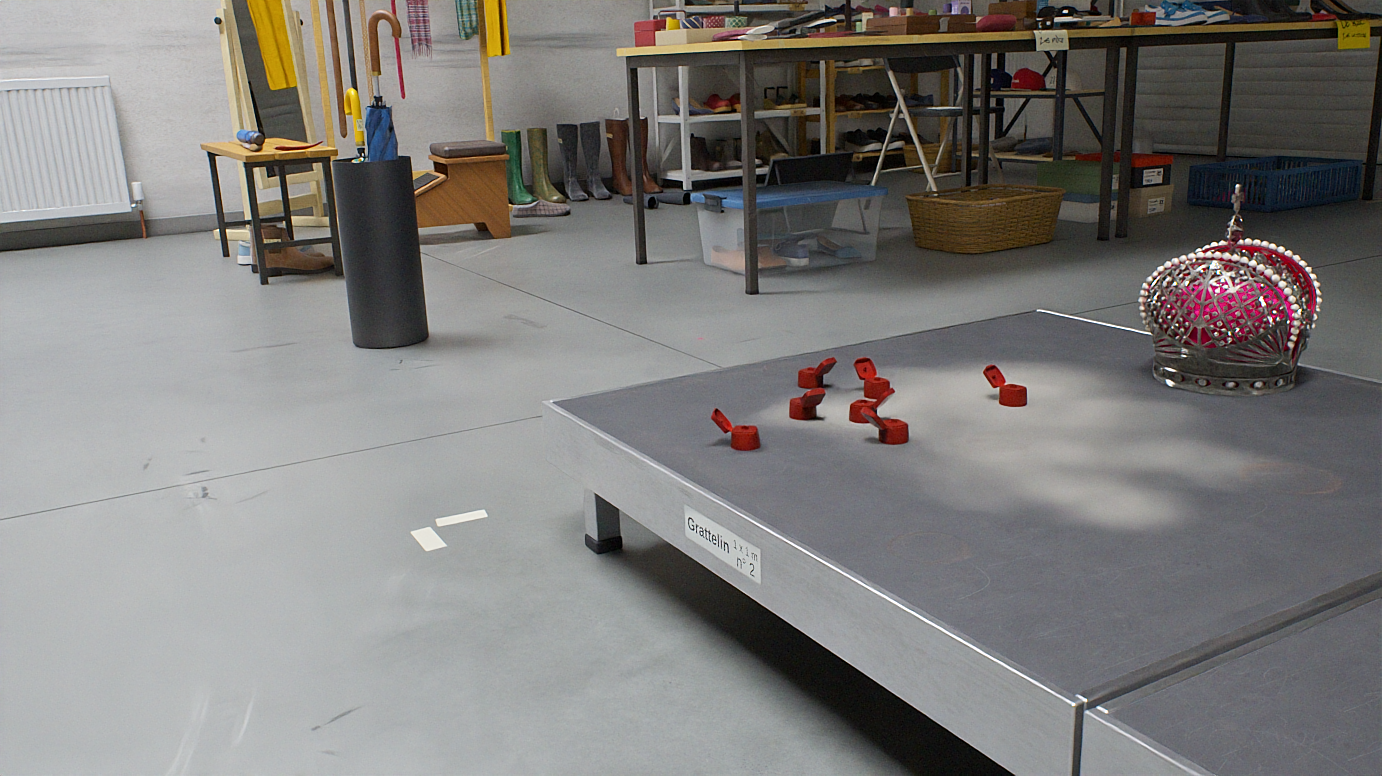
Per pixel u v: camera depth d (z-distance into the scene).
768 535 1.203
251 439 2.334
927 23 3.692
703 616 1.513
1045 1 4.457
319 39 5.428
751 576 1.247
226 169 5.589
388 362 2.910
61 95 5.106
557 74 6.305
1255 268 1.589
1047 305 3.246
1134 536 1.154
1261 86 6.816
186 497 2.023
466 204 4.859
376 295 3.018
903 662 1.036
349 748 1.249
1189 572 1.071
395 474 2.096
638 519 1.475
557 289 3.771
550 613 1.539
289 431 2.376
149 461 2.224
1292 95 6.677
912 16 3.658
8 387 2.818
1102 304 3.230
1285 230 4.337
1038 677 0.901
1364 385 1.618
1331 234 4.209
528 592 1.603
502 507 1.918
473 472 2.090
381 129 2.918
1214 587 1.040
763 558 1.220
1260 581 1.048
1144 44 4.155
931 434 1.486
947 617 1.005
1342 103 6.424
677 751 1.220
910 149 6.909
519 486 2.011
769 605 1.225
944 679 0.990
